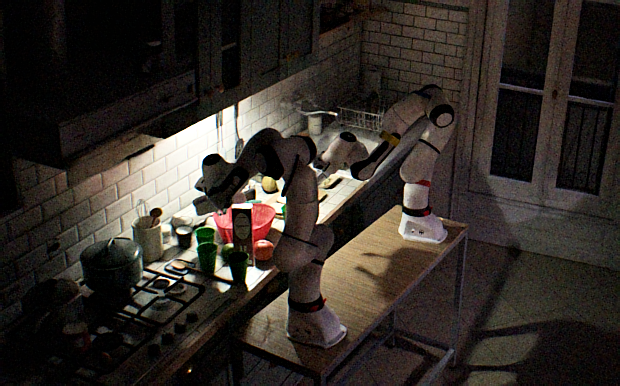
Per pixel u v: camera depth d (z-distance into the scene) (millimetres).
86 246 2468
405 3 4579
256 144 2350
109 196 2561
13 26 2004
